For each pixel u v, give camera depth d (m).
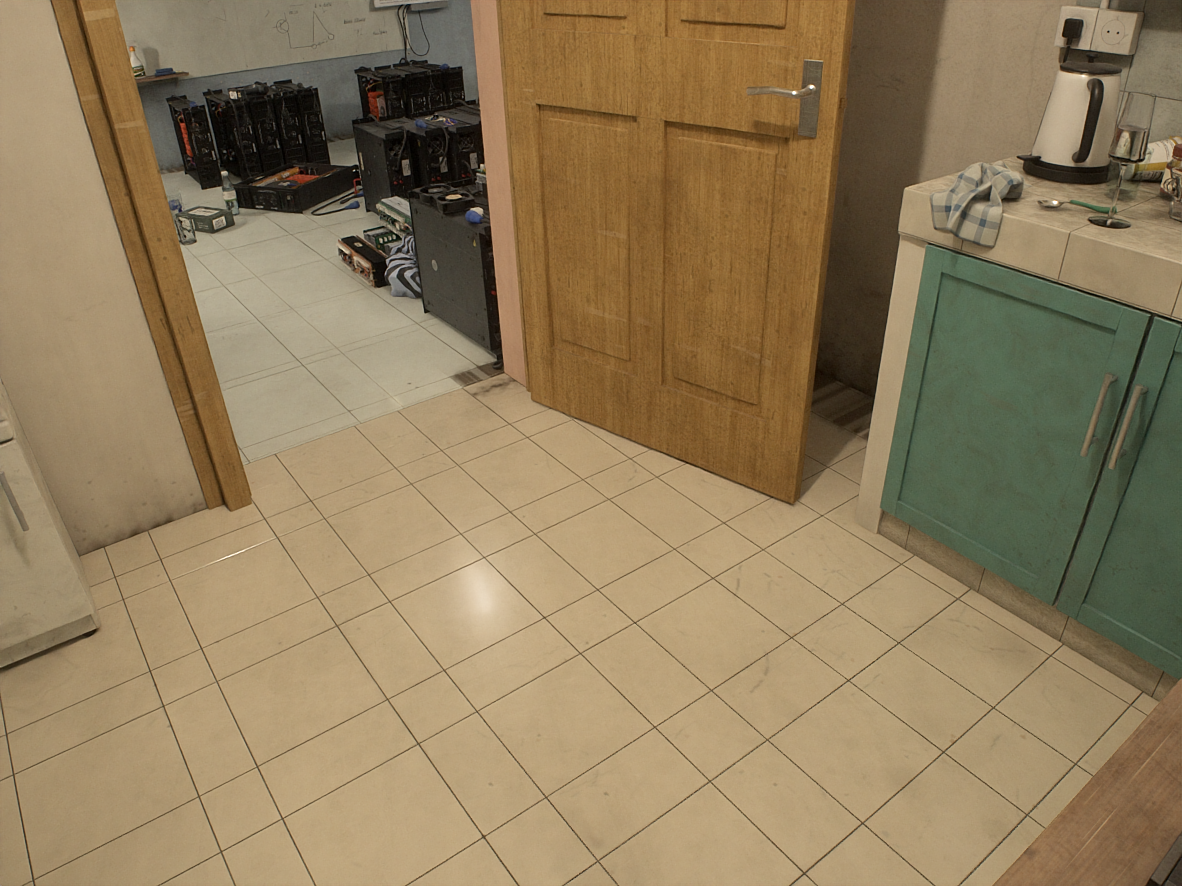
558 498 2.377
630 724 1.710
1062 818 0.596
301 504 2.386
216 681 1.833
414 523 2.298
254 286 3.834
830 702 1.739
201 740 1.696
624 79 2.065
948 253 1.732
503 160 2.547
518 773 1.617
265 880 1.437
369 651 1.900
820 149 1.822
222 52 5.717
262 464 2.568
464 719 1.732
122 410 2.128
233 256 4.202
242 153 5.363
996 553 1.895
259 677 1.839
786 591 2.028
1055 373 1.637
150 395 2.156
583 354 2.603
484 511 2.336
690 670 1.828
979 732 1.658
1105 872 0.559
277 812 1.553
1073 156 1.749
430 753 1.661
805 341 2.058
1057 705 1.705
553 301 2.587
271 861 1.468
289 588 2.086
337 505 2.377
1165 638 1.624
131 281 2.016
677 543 2.194
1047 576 1.794
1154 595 1.615
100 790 1.594
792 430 2.199
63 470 2.097
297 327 3.427
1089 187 1.757
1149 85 1.821
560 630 1.941
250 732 1.712
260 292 3.768
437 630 1.951
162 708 1.768
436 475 2.491
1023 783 1.554
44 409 2.012
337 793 1.587
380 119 4.526
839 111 1.773
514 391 2.911
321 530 2.282
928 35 2.214
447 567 2.140
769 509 2.305
